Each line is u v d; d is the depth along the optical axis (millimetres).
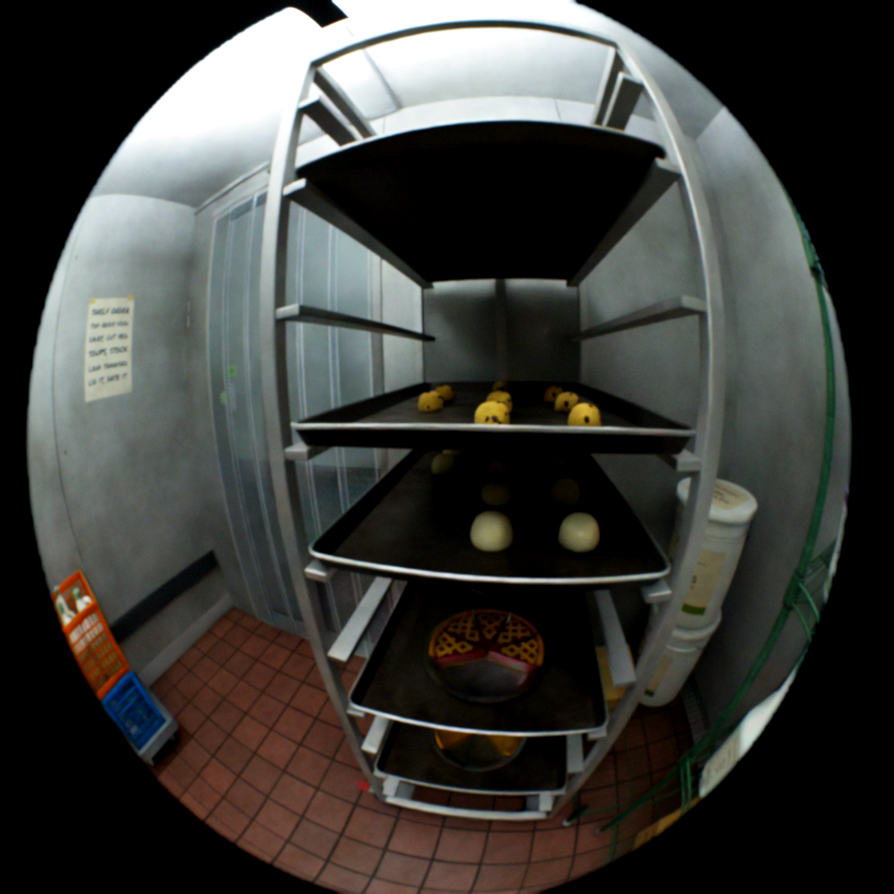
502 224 468
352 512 506
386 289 989
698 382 814
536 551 412
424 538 463
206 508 1421
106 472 780
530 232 494
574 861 271
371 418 517
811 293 243
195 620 1229
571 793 401
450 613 717
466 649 563
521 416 491
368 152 267
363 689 492
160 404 1118
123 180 427
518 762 531
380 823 550
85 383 632
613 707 734
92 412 691
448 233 516
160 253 944
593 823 431
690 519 265
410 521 516
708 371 232
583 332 669
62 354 446
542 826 494
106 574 697
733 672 524
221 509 1383
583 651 549
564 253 585
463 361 986
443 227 487
